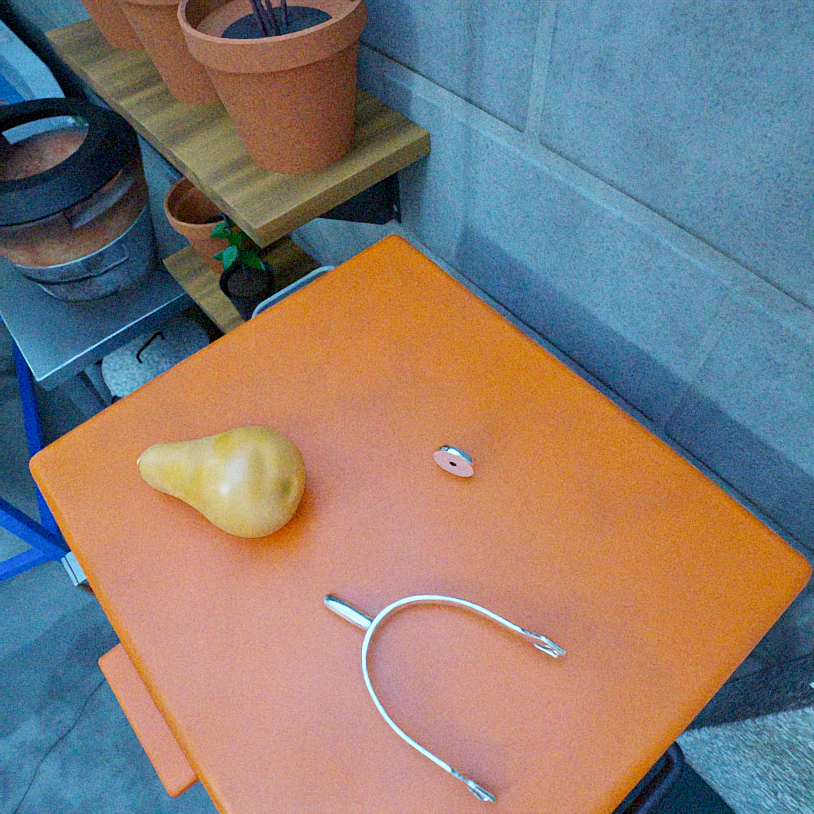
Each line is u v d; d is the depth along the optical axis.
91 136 1.043
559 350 0.614
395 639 0.349
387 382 0.447
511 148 0.498
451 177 0.587
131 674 0.365
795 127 0.315
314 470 0.411
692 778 0.748
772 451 0.464
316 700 0.334
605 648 0.340
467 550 0.375
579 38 0.385
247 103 0.477
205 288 1.004
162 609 0.365
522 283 0.597
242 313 0.934
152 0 0.512
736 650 0.336
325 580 0.370
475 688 0.333
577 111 0.423
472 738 0.320
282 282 1.002
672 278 0.445
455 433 0.420
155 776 1.475
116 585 0.375
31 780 1.488
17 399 2.131
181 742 0.328
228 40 0.424
